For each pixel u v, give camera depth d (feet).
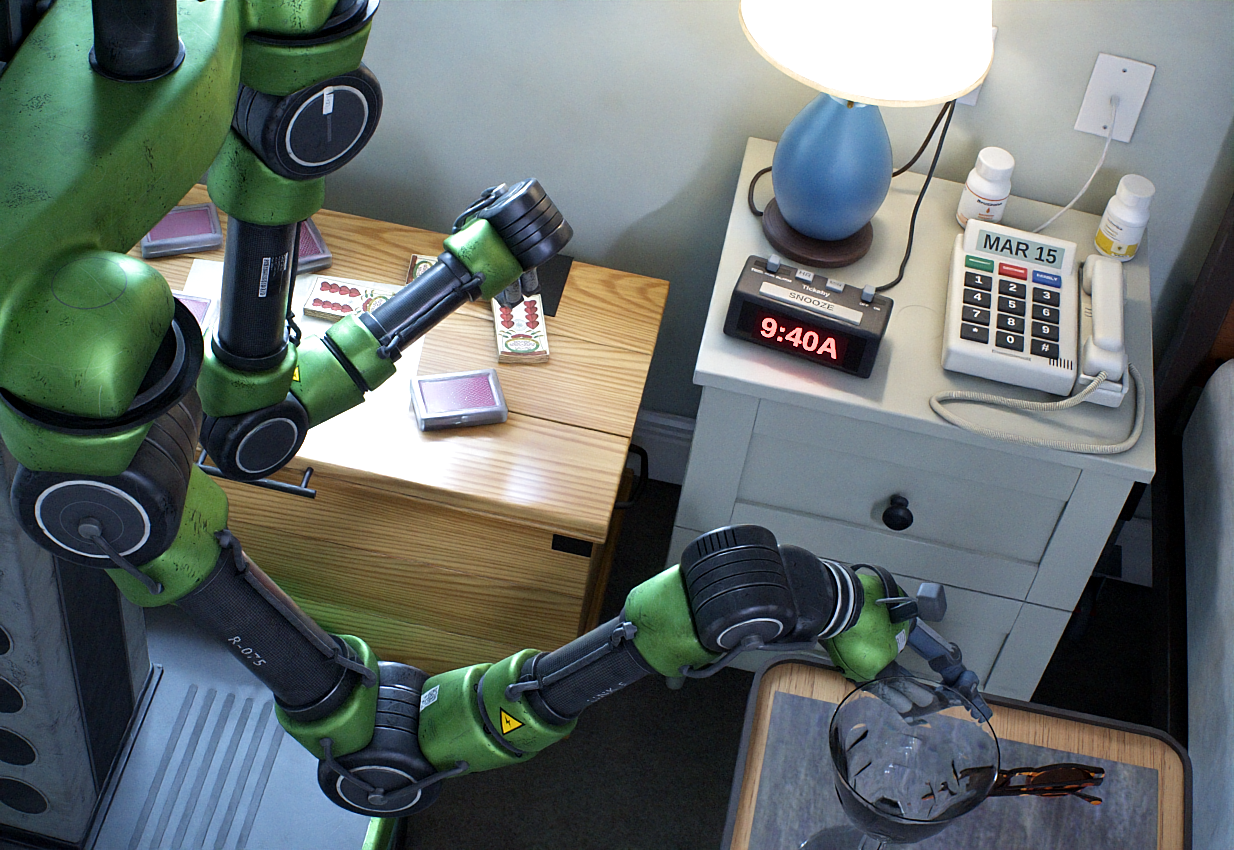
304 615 4.646
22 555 5.093
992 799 4.919
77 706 5.904
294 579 7.339
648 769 7.782
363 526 7.021
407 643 7.492
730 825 4.762
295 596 7.423
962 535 6.843
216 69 4.317
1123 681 8.370
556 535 6.838
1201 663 6.445
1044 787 4.817
